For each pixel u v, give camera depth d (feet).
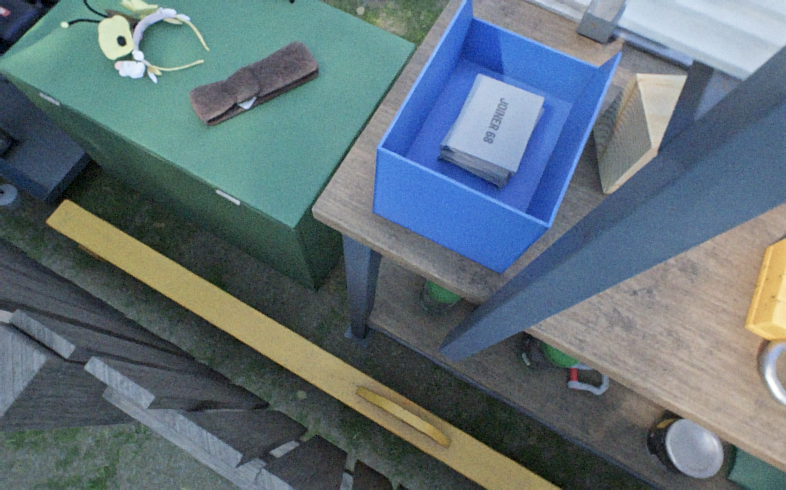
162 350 3.189
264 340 3.472
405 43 2.998
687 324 1.465
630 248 0.667
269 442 2.080
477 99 1.575
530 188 1.604
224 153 2.704
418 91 1.314
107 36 2.787
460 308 3.244
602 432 2.985
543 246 1.546
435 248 1.538
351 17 3.064
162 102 2.815
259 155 2.703
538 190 1.533
